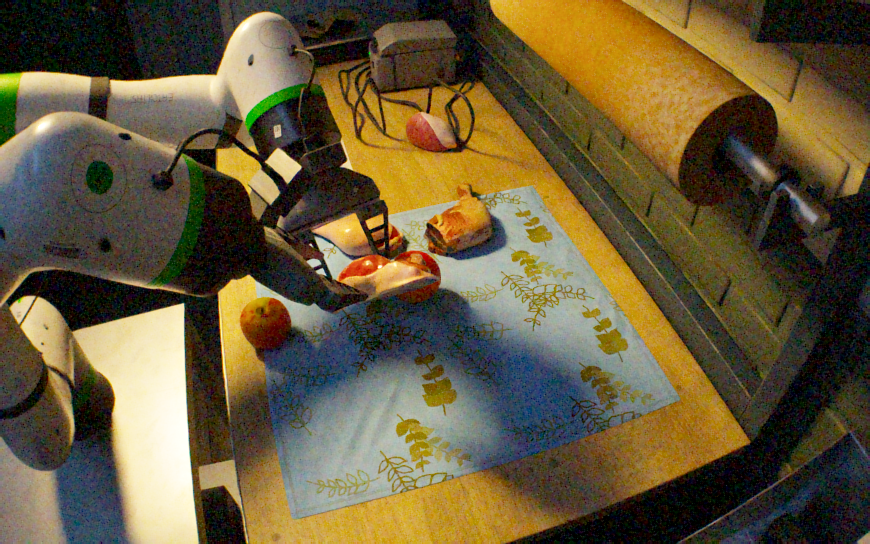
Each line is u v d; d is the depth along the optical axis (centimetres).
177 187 37.1
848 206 46.1
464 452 74.3
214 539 125.9
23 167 27.6
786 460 73.9
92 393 89.9
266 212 47.4
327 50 152.2
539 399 80.1
